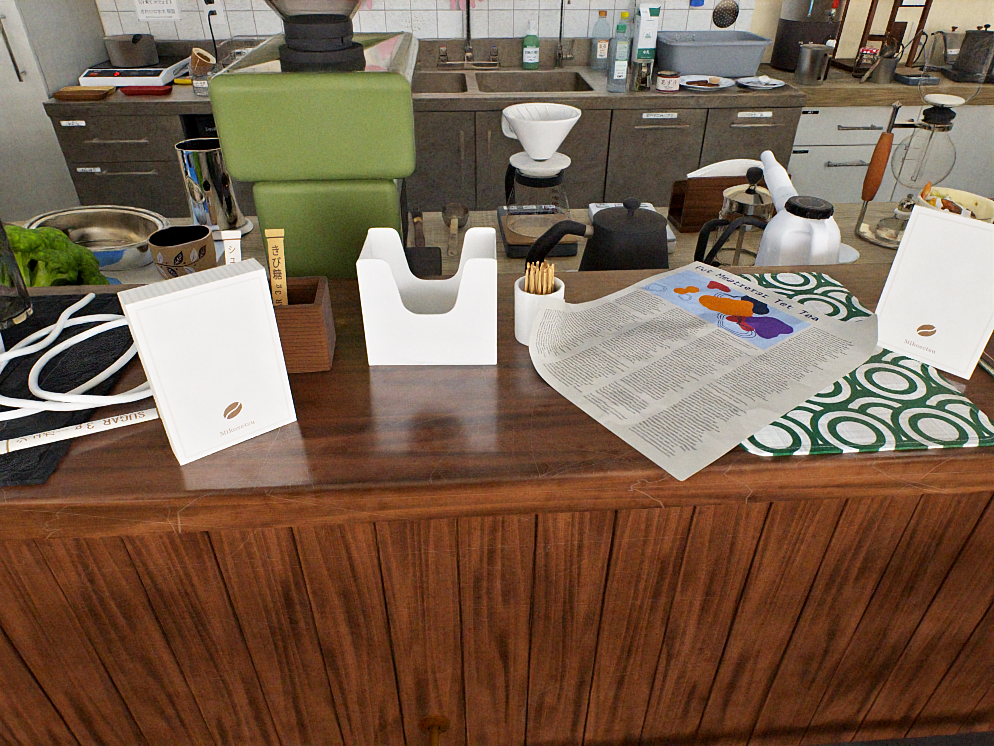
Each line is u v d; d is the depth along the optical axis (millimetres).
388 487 435
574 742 1141
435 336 534
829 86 2395
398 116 635
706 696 1091
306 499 434
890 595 973
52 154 2273
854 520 873
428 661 978
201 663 941
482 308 521
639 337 587
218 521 440
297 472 442
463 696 1060
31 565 810
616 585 912
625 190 2441
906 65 2598
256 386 454
